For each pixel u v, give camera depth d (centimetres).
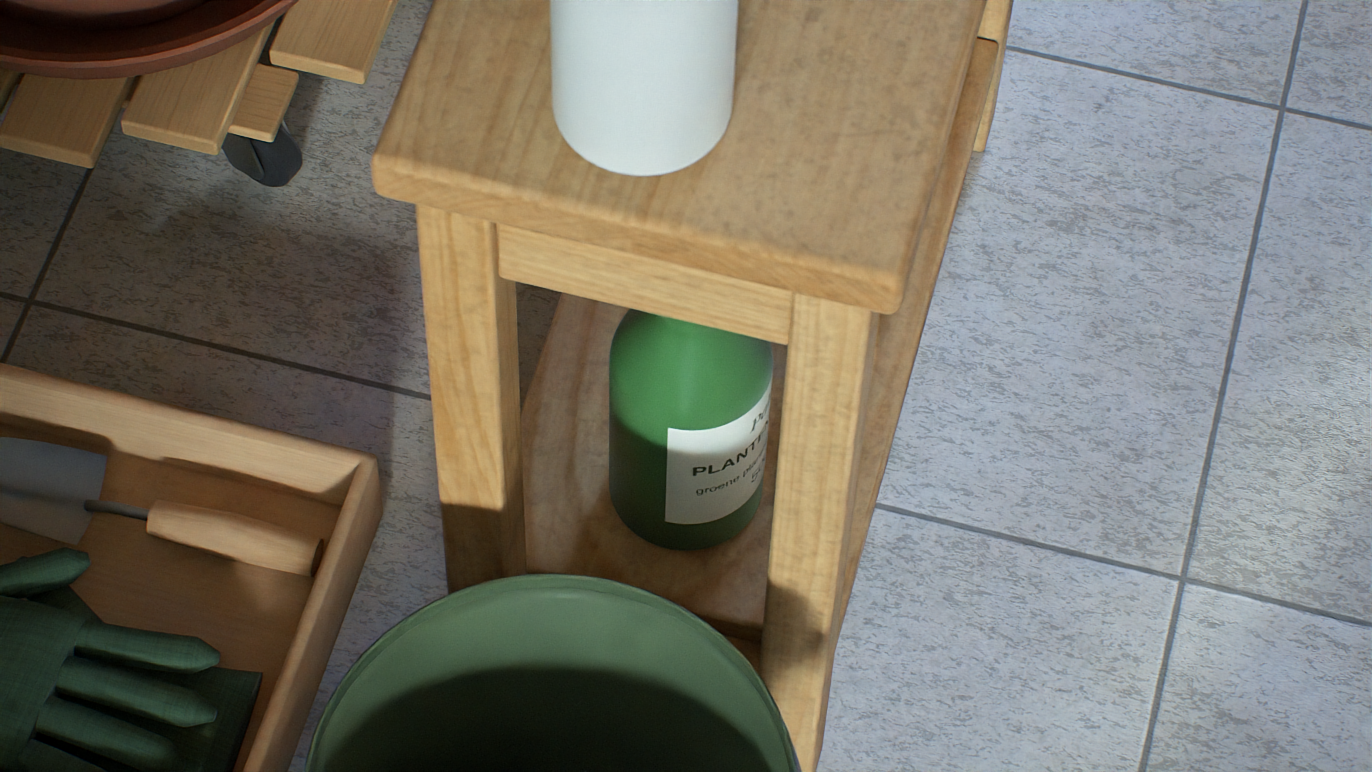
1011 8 168.2
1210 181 175.1
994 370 168.3
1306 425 166.9
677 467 143.8
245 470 161.8
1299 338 169.8
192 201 172.8
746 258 116.6
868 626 160.1
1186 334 169.8
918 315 158.0
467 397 132.2
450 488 138.9
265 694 156.7
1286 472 165.4
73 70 165.0
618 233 117.4
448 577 145.9
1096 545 162.9
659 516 147.9
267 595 159.6
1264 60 179.6
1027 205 174.0
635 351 140.6
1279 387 168.1
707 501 146.5
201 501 162.3
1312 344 169.6
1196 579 161.9
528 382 167.2
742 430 142.7
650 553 150.6
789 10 121.9
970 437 166.1
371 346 168.2
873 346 125.5
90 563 156.7
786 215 116.9
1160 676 159.0
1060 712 157.8
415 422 165.8
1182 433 166.5
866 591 161.1
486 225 121.5
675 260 117.9
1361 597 161.6
